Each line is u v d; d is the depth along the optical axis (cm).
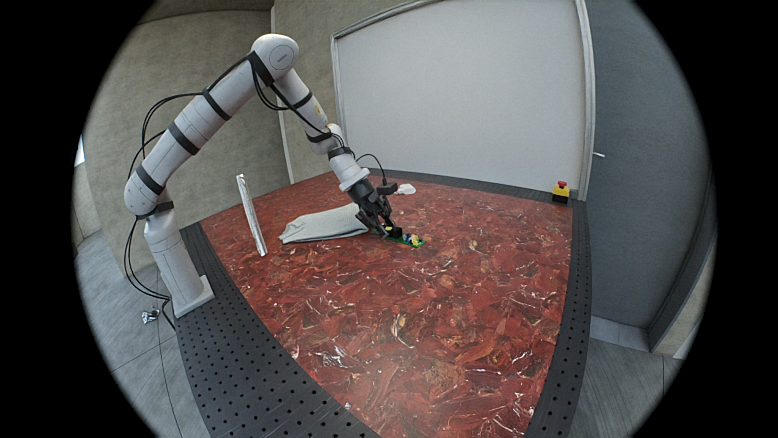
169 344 110.8
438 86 109.9
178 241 41.3
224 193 291.8
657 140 64.8
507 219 74.4
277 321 41.8
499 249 59.2
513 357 30.7
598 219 100.8
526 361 29.4
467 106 105.2
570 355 28.0
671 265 72.0
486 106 99.4
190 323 38.7
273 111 321.4
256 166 323.3
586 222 66.4
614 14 52.3
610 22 56.5
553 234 62.4
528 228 67.4
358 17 125.3
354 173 66.5
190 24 173.2
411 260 59.0
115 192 160.3
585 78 64.0
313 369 32.1
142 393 65.4
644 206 79.7
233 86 35.2
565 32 62.0
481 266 53.7
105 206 149.4
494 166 108.7
